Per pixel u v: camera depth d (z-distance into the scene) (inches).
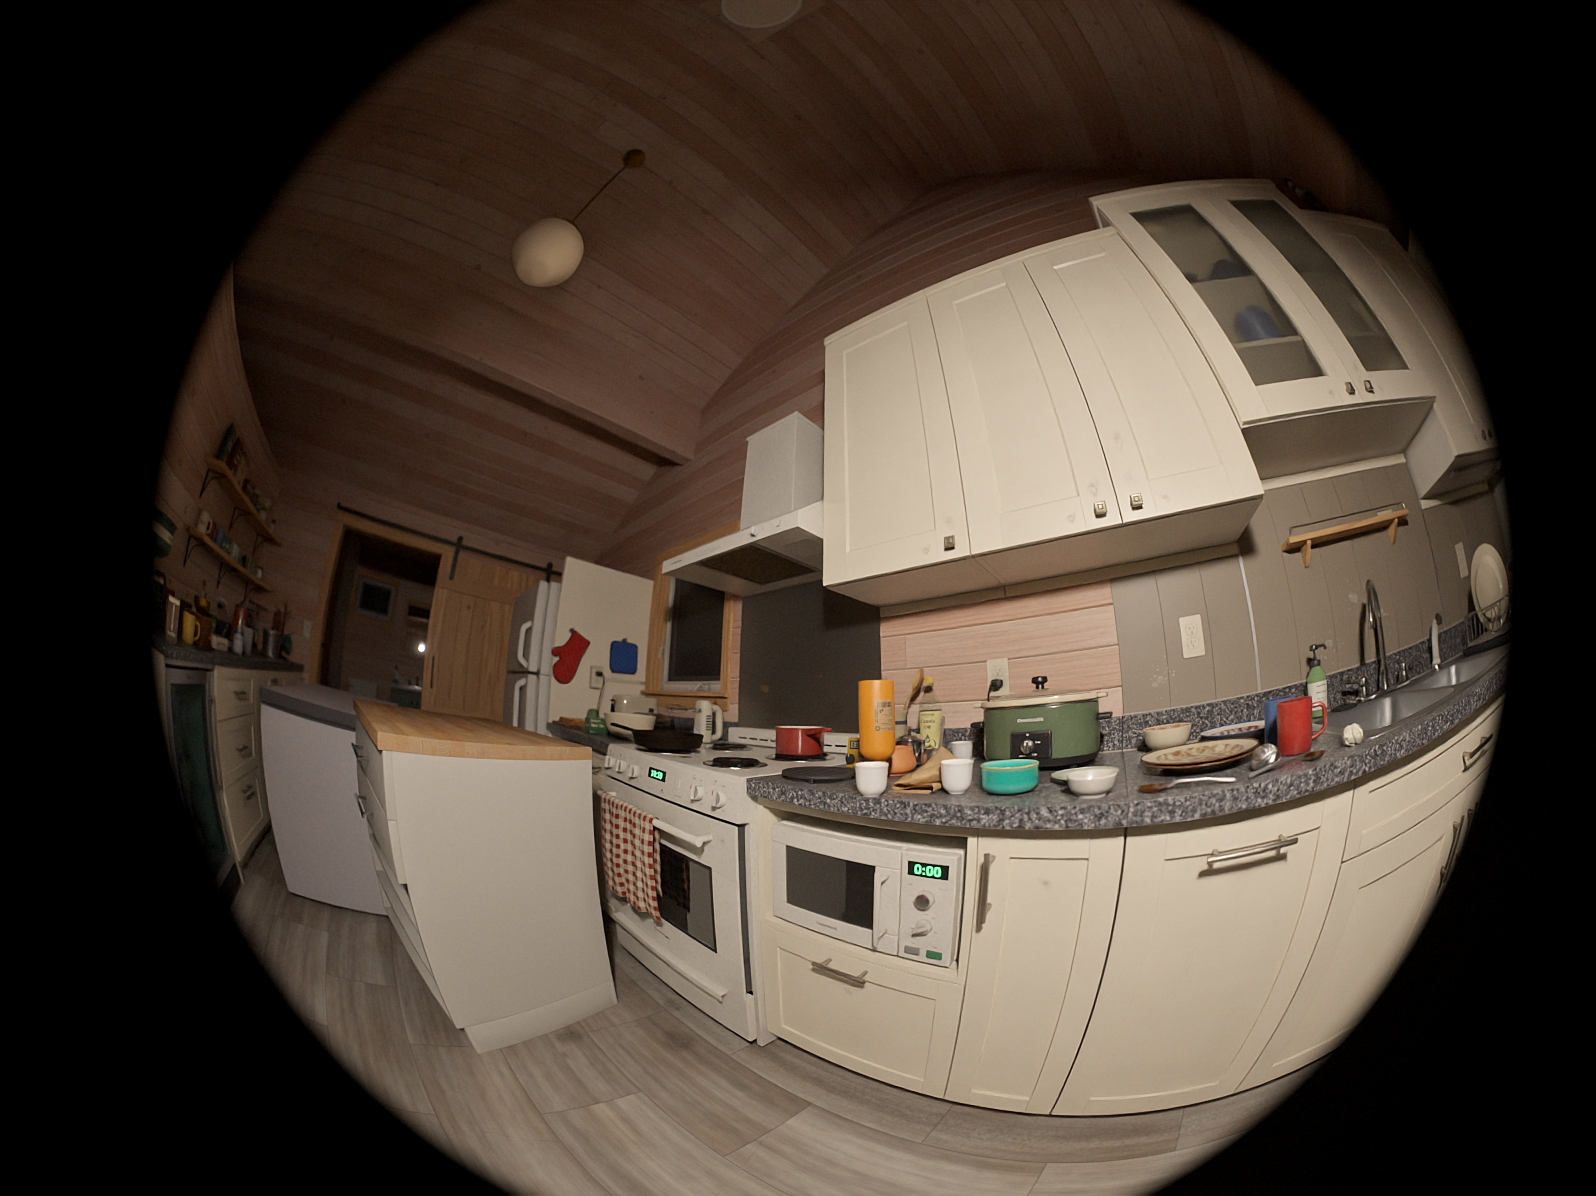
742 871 34.68
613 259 68.71
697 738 53.13
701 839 34.82
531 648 76.79
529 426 89.39
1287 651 27.30
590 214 57.52
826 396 58.98
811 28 32.24
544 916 29.37
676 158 55.16
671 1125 13.32
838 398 57.32
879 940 26.88
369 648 118.44
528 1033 19.13
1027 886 22.11
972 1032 19.30
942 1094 17.35
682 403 105.38
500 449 89.09
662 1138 11.12
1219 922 12.79
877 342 55.74
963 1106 17.08
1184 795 16.75
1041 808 21.94
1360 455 19.79
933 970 23.48
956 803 25.65
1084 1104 10.18
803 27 31.85
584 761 40.79
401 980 14.52
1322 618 24.51
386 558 131.40
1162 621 38.23
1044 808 21.83
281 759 17.61
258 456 24.94
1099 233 35.49
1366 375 12.55
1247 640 31.03
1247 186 18.05
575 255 40.50
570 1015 25.36
